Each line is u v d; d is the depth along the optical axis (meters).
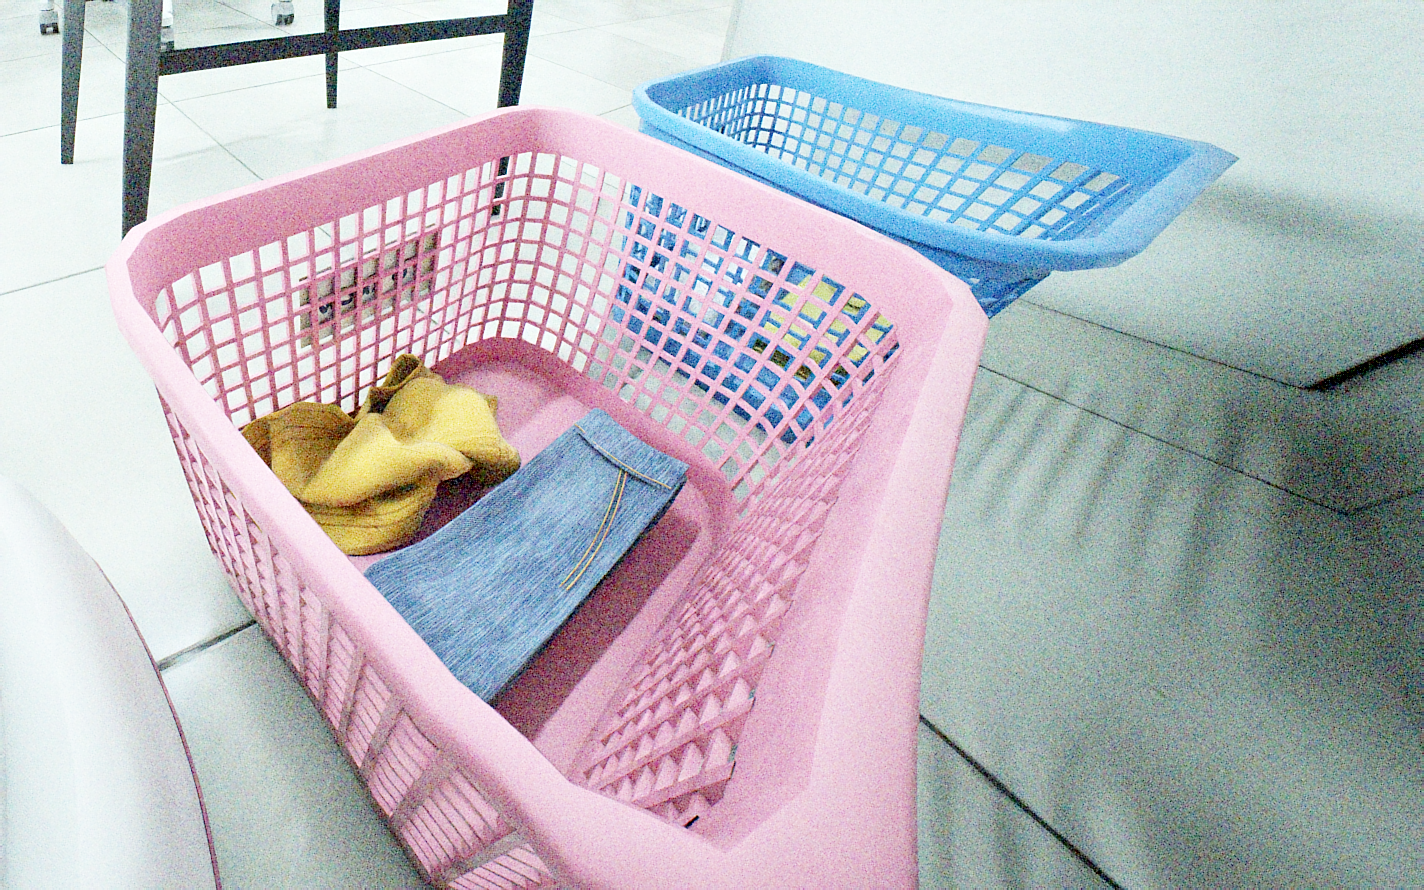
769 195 0.335
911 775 0.112
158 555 0.357
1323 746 0.303
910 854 0.105
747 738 0.131
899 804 0.108
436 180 0.419
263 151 0.908
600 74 1.262
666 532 0.352
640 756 0.188
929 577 0.141
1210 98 0.482
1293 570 0.368
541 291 0.615
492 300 0.500
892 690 0.121
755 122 0.773
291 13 1.524
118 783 0.147
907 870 0.103
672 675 0.217
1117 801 0.272
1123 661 0.313
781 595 0.173
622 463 0.358
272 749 0.256
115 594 0.254
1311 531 0.390
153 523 0.379
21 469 0.410
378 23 1.577
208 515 0.295
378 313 0.425
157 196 0.787
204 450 0.199
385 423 0.402
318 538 0.157
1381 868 0.276
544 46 1.438
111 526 0.374
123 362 0.524
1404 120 0.449
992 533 0.357
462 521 0.335
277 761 0.252
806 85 0.612
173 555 0.357
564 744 0.255
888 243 0.280
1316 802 0.287
